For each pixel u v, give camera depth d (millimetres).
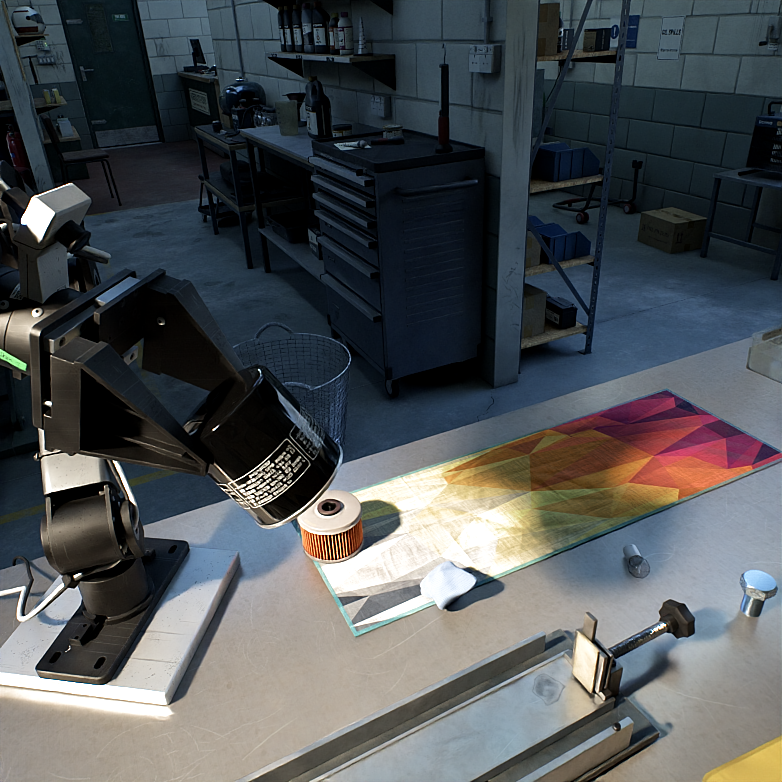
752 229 4396
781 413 1002
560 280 4079
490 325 2847
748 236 4414
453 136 2734
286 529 828
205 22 9420
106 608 665
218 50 5742
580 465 911
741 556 750
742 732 570
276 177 5141
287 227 4292
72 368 362
